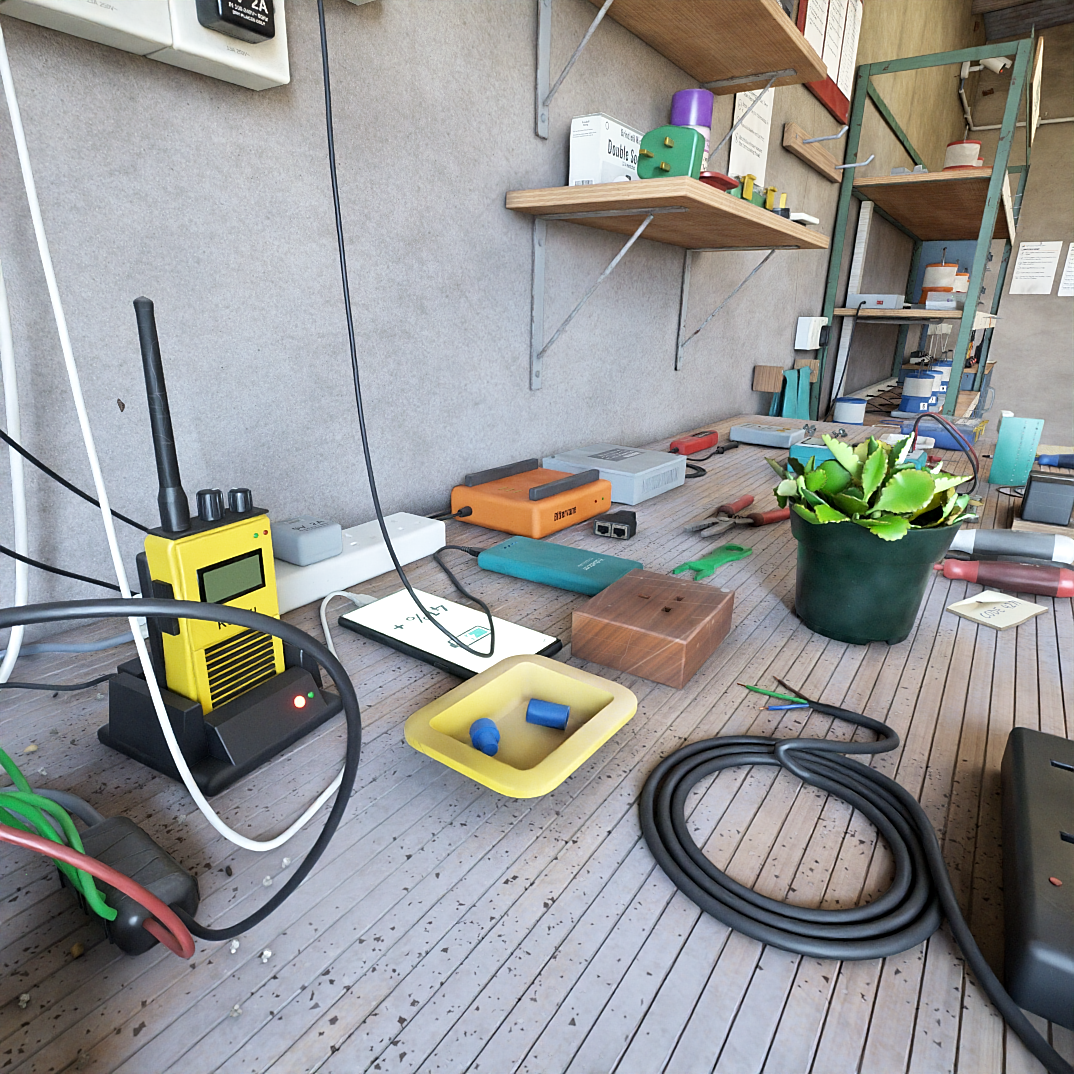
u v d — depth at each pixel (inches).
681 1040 8.71
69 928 10.04
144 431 19.95
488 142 29.31
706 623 17.52
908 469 17.76
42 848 6.68
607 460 34.76
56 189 16.99
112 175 17.94
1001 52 67.12
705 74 42.58
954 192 79.68
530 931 10.20
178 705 12.69
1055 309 165.39
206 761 13.02
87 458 18.84
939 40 111.03
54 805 9.31
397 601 20.47
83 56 16.90
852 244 88.36
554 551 24.38
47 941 9.83
